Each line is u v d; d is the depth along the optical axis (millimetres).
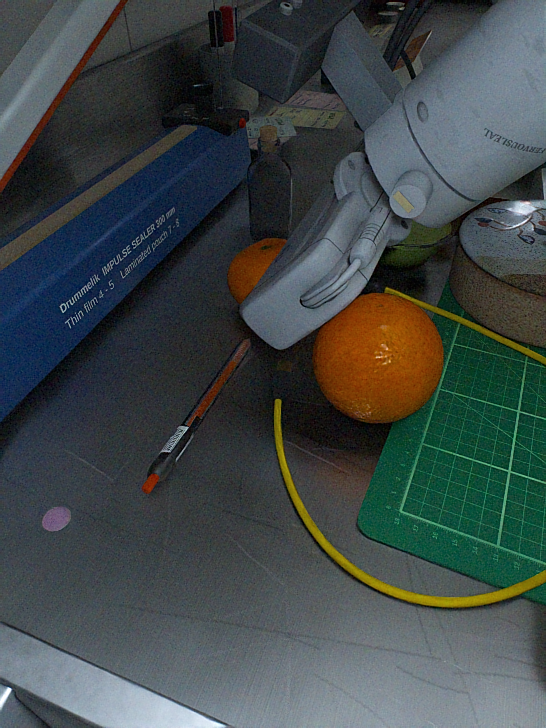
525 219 411
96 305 387
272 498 291
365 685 223
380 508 282
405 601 249
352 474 302
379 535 271
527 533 271
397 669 227
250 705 218
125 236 406
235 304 425
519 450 310
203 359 377
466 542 267
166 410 341
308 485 297
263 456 313
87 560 266
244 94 733
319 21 248
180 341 392
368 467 306
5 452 317
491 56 228
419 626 240
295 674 226
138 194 428
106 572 261
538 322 361
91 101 576
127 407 343
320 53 259
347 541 272
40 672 134
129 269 415
